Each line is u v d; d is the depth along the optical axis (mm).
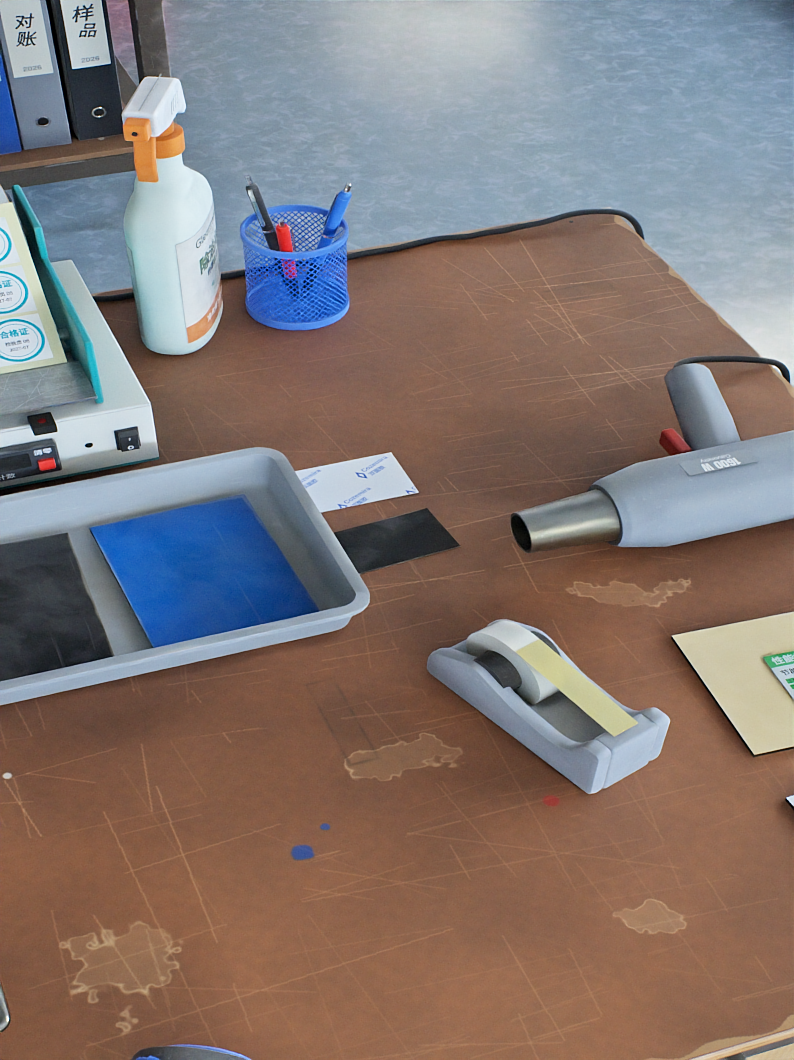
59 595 1132
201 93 3068
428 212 2771
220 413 1292
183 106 1223
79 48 2476
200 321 1324
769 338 2516
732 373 1336
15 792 1016
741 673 1090
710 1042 895
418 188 2827
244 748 1043
